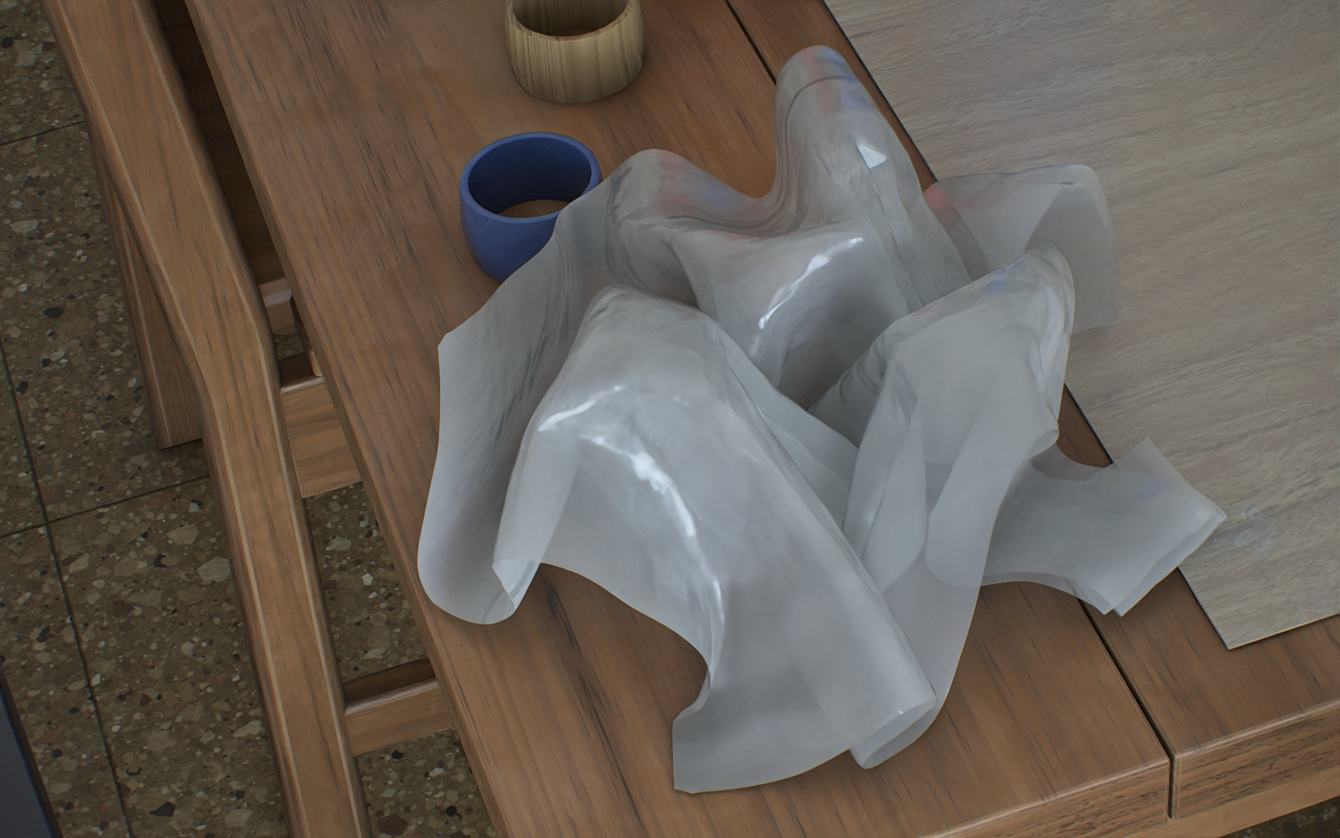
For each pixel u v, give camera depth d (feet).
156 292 4.739
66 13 4.332
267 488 5.034
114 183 4.580
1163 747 2.930
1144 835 3.313
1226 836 5.893
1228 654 2.989
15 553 6.662
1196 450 3.173
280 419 4.966
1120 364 3.269
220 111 5.273
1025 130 3.545
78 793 6.181
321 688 5.372
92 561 6.628
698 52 3.699
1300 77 3.577
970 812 2.880
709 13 3.750
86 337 7.128
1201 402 3.221
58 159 7.593
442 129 3.635
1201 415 3.208
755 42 3.707
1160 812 2.954
